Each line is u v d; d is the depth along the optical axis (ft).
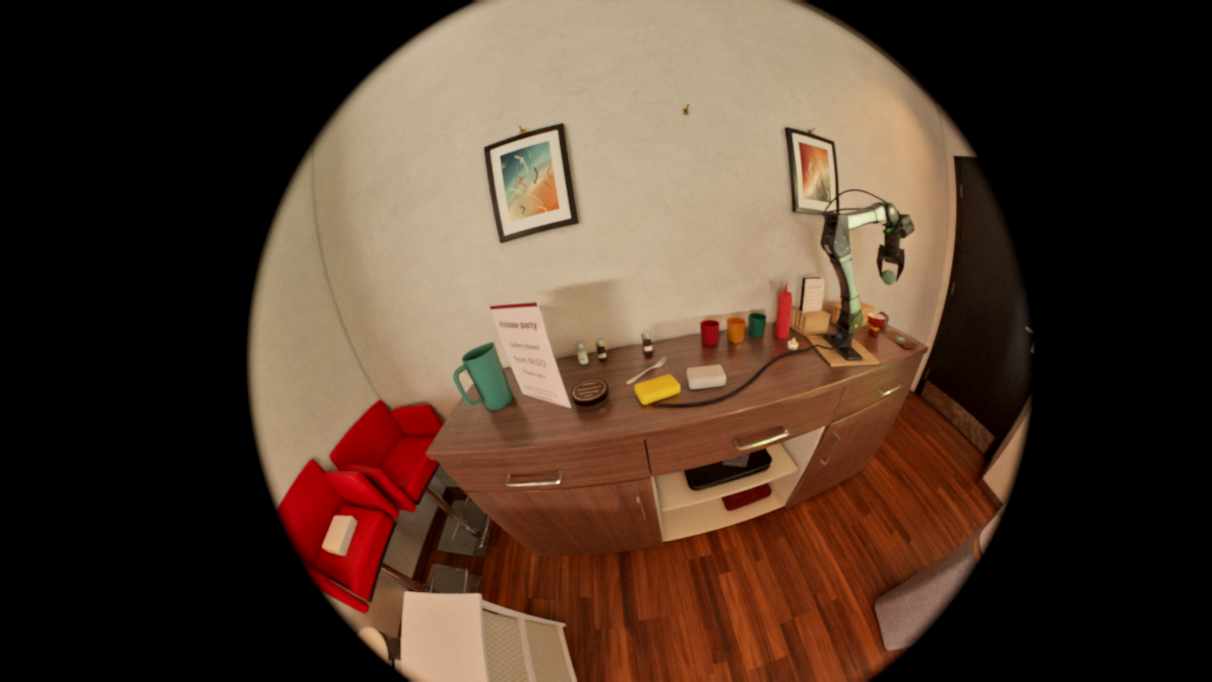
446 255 2.245
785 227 2.587
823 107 1.681
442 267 2.300
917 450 3.228
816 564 2.390
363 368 2.642
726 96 1.730
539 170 1.979
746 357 2.477
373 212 1.676
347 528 1.098
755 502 3.384
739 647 1.666
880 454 3.616
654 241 2.563
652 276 2.754
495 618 1.213
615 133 1.924
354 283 2.013
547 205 2.180
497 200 2.042
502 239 2.248
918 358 2.056
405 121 1.214
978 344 2.298
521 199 2.098
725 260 2.746
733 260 2.754
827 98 1.586
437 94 1.175
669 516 3.467
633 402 2.093
